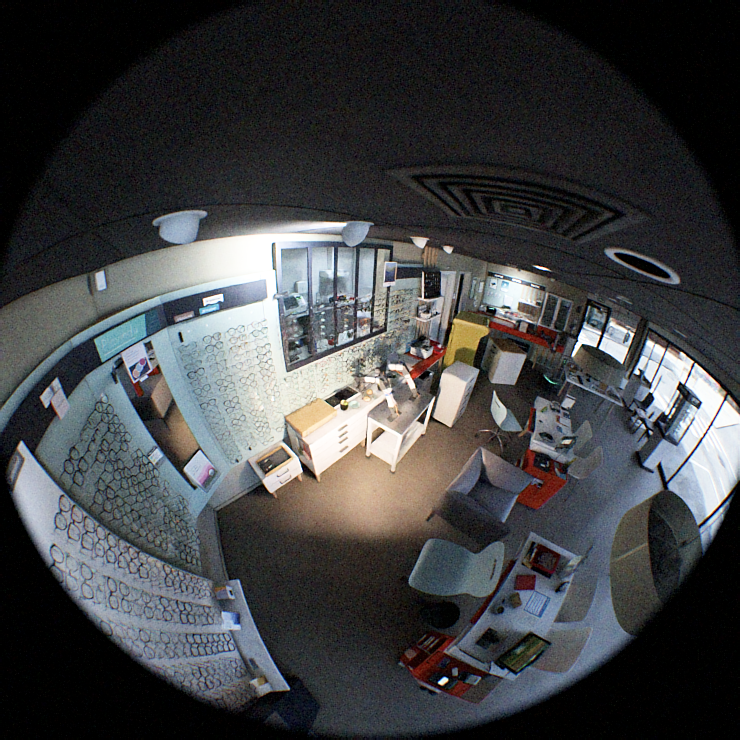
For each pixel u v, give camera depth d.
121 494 0.447
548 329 5.540
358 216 0.776
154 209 0.228
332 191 0.407
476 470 1.703
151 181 0.126
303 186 0.353
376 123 0.133
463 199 0.349
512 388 4.096
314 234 1.623
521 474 1.567
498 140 0.120
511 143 0.116
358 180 0.330
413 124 0.129
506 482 1.614
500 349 3.992
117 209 0.134
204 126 0.079
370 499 2.075
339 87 0.074
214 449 1.456
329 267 5.506
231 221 0.620
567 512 1.553
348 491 2.150
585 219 0.213
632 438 2.253
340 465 2.466
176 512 0.885
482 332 3.585
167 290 0.920
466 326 3.703
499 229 0.609
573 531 1.291
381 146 0.187
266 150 0.170
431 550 1.199
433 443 2.840
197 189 0.229
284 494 2.011
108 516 0.280
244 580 1.041
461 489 1.546
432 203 0.462
